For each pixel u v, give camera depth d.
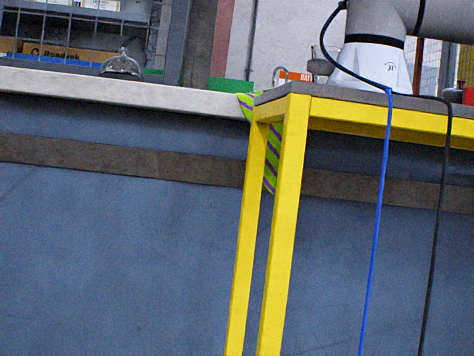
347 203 1.483
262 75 5.680
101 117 1.411
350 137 1.479
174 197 1.436
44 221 1.404
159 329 1.441
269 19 5.672
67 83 1.332
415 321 1.513
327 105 0.998
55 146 1.396
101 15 3.130
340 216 1.482
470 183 1.519
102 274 1.422
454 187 1.508
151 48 3.157
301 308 1.478
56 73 1.329
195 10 1.556
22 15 3.278
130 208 1.425
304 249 1.475
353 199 1.479
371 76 1.108
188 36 1.556
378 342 1.503
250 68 5.642
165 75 1.520
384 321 1.504
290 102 0.991
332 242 1.482
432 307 1.517
